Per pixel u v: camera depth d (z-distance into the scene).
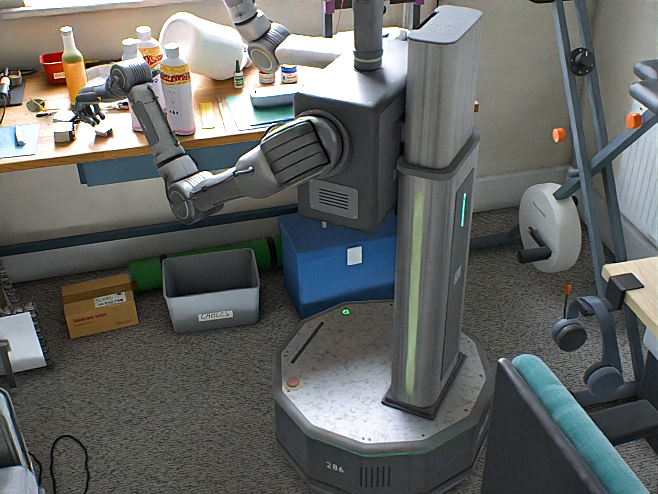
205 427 2.365
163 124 1.945
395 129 1.697
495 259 3.020
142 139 2.149
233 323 2.721
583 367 2.544
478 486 2.178
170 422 2.383
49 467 2.253
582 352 2.600
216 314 2.680
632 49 2.754
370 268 2.720
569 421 1.033
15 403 2.455
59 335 2.707
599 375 1.685
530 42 2.941
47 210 2.838
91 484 2.203
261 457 2.271
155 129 1.935
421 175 1.678
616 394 2.384
